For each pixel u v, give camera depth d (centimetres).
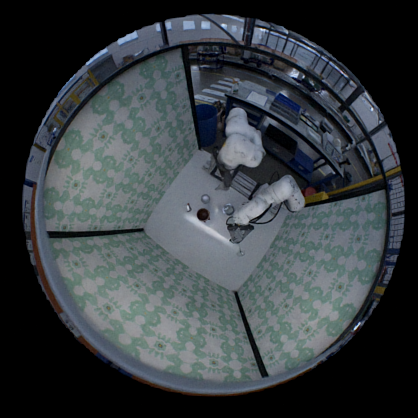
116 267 34.5
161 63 16.3
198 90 205.3
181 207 91.0
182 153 79.0
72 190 19.4
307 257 43.7
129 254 49.6
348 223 27.2
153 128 41.6
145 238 79.7
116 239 50.7
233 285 82.9
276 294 45.4
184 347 17.4
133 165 45.4
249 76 228.0
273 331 26.1
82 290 11.8
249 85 97.7
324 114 218.6
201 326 32.0
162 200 91.6
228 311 51.7
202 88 207.0
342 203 35.1
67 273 10.2
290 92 222.9
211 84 211.0
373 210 13.5
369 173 197.4
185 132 64.7
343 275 18.0
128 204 57.0
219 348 21.2
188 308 40.5
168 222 89.4
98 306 12.6
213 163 46.8
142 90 22.1
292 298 34.3
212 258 86.1
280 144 164.3
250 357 16.5
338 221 34.2
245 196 91.5
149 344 12.5
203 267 85.0
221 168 35.7
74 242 21.9
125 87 15.8
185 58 18.9
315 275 31.9
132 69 11.3
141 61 10.0
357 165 193.1
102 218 40.8
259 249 87.1
